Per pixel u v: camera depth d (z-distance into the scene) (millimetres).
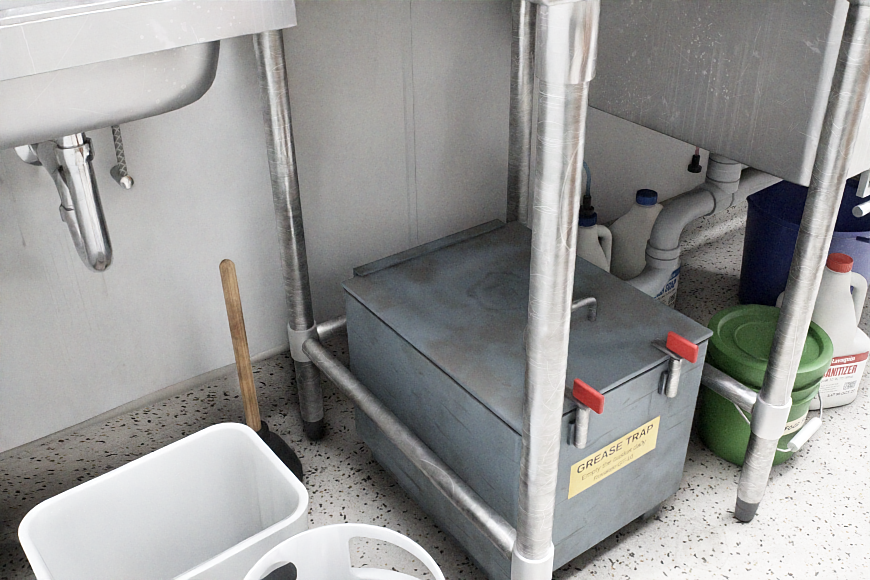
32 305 1179
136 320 1288
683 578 1215
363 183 1433
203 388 1412
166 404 1382
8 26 661
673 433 1202
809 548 1257
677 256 1381
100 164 1152
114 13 705
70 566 954
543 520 914
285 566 927
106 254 953
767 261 1715
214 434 1021
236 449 1035
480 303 1213
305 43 1258
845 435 1475
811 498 1346
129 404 1340
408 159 1467
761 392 1187
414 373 1161
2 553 1272
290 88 1276
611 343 1121
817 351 1344
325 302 1495
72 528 941
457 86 1464
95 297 1231
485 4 1424
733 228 2168
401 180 1479
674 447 1222
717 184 1391
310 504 1358
